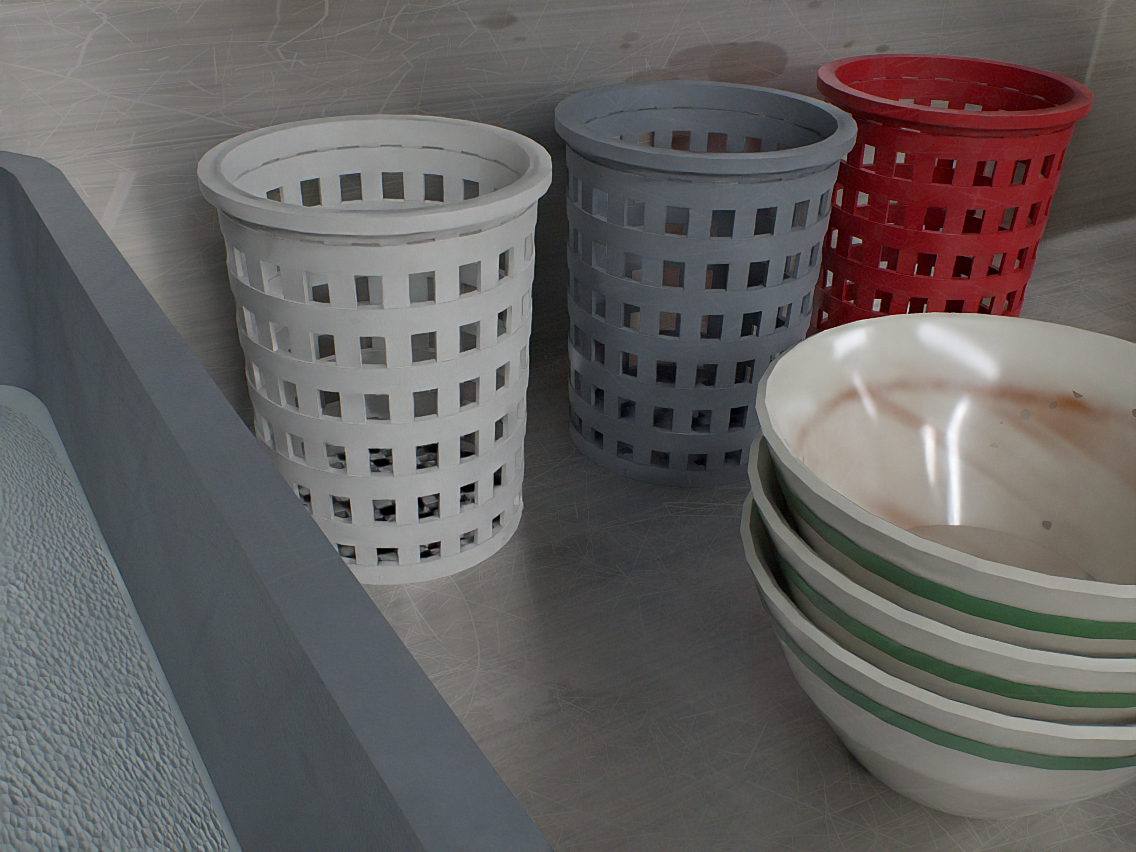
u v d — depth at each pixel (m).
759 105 0.462
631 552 0.412
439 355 0.351
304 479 0.376
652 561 0.408
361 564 0.388
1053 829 0.307
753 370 0.428
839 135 0.404
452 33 0.438
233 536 0.177
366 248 0.326
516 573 0.399
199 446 0.199
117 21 0.377
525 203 0.344
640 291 0.411
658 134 0.475
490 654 0.362
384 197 0.454
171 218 0.415
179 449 0.200
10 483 0.297
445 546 0.391
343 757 0.146
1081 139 0.664
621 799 0.312
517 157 0.386
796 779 0.320
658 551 0.413
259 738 0.184
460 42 0.442
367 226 0.318
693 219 0.392
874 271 0.484
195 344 0.441
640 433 0.442
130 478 0.246
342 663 0.152
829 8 0.527
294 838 0.175
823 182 0.404
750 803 0.312
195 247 0.424
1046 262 0.675
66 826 0.199
